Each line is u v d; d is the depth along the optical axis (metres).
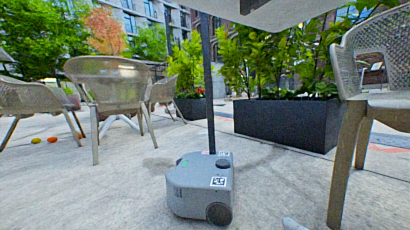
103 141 1.809
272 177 0.872
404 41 0.728
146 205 0.721
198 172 0.667
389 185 0.801
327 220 0.576
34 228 0.686
